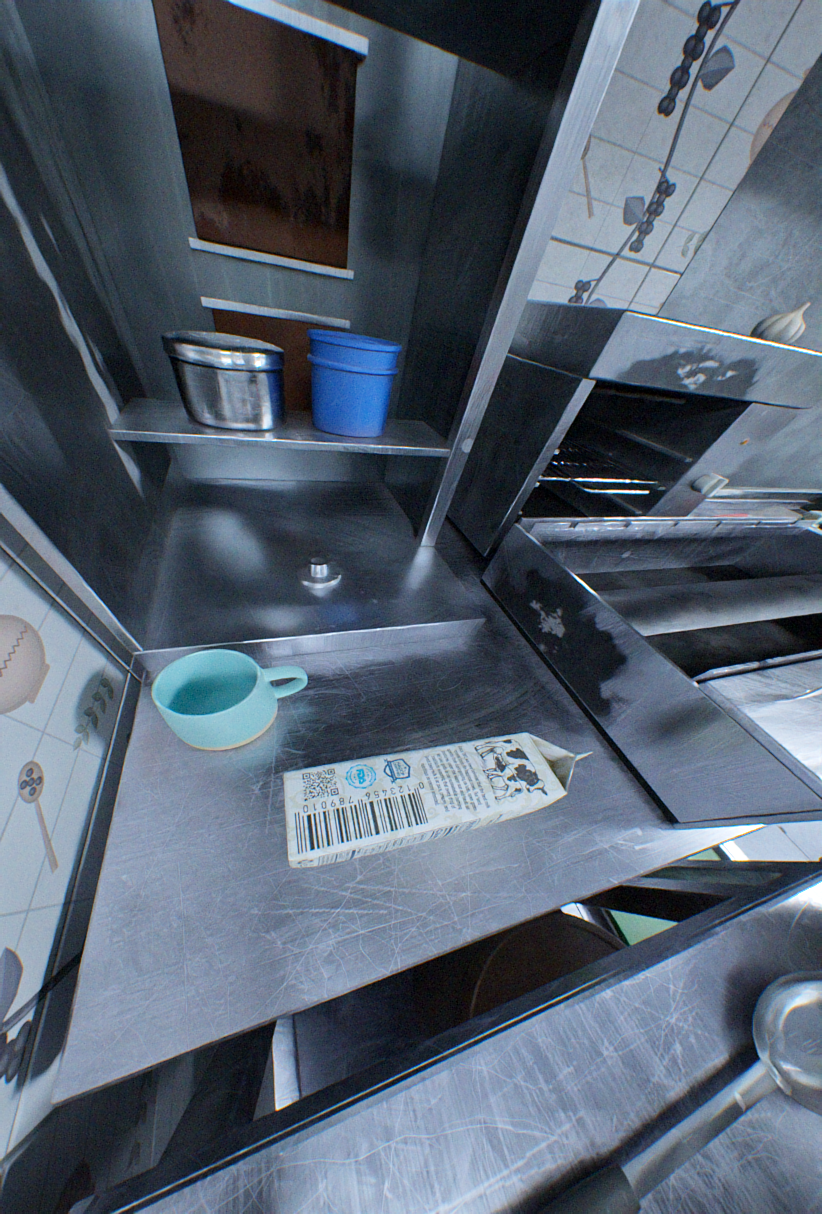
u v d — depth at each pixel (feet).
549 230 0.975
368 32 1.111
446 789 0.894
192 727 0.945
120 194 1.257
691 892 1.327
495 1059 0.676
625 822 1.129
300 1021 2.005
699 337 1.278
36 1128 0.699
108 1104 0.907
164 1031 0.700
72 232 1.107
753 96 1.576
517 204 1.034
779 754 0.860
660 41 1.400
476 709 1.373
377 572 1.711
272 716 1.169
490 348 1.191
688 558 2.352
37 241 0.895
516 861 1.005
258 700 1.018
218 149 1.193
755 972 0.826
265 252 1.421
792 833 3.821
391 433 1.559
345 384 1.270
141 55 1.060
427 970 2.003
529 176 0.981
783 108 1.628
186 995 0.738
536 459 1.615
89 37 1.021
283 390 1.318
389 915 0.879
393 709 1.321
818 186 1.890
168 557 1.576
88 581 0.899
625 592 1.653
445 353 1.516
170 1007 0.724
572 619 1.413
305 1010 2.038
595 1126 0.634
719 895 1.234
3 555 0.826
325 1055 1.929
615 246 1.912
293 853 0.745
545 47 0.870
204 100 1.113
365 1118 0.608
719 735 0.977
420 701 1.365
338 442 1.368
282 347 1.691
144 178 1.241
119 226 1.316
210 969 0.770
